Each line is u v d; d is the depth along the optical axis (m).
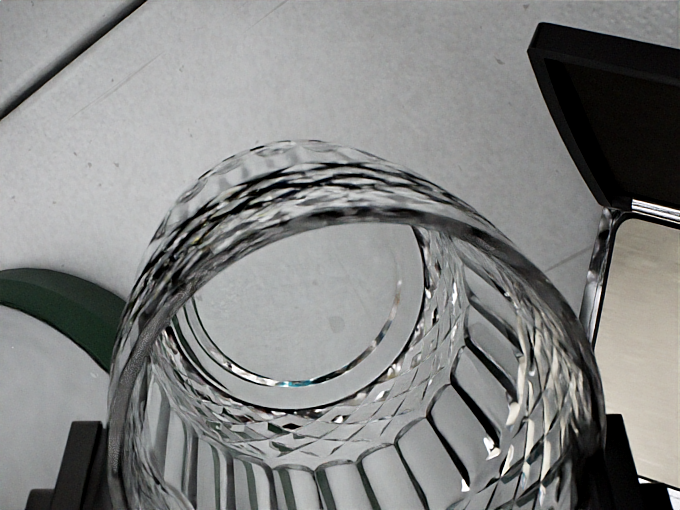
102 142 0.462
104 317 0.459
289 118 0.421
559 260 0.386
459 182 0.396
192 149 0.444
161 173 0.453
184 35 0.433
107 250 0.474
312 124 0.417
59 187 0.478
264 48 0.418
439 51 0.388
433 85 0.392
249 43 0.421
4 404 0.418
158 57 0.440
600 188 0.351
